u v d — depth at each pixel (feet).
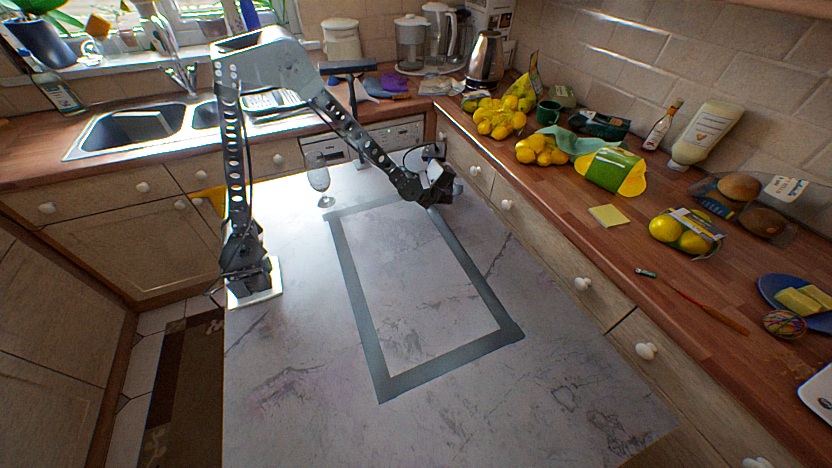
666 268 2.336
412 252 2.742
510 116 3.503
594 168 2.960
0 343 3.021
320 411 1.866
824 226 2.531
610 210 2.763
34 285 3.542
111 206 3.780
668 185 3.049
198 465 3.840
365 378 1.998
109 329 4.414
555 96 4.035
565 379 1.986
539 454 1.711
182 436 4.055
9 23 3.678
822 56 2.300
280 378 2.001
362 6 4.916
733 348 1.904
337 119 1.925
